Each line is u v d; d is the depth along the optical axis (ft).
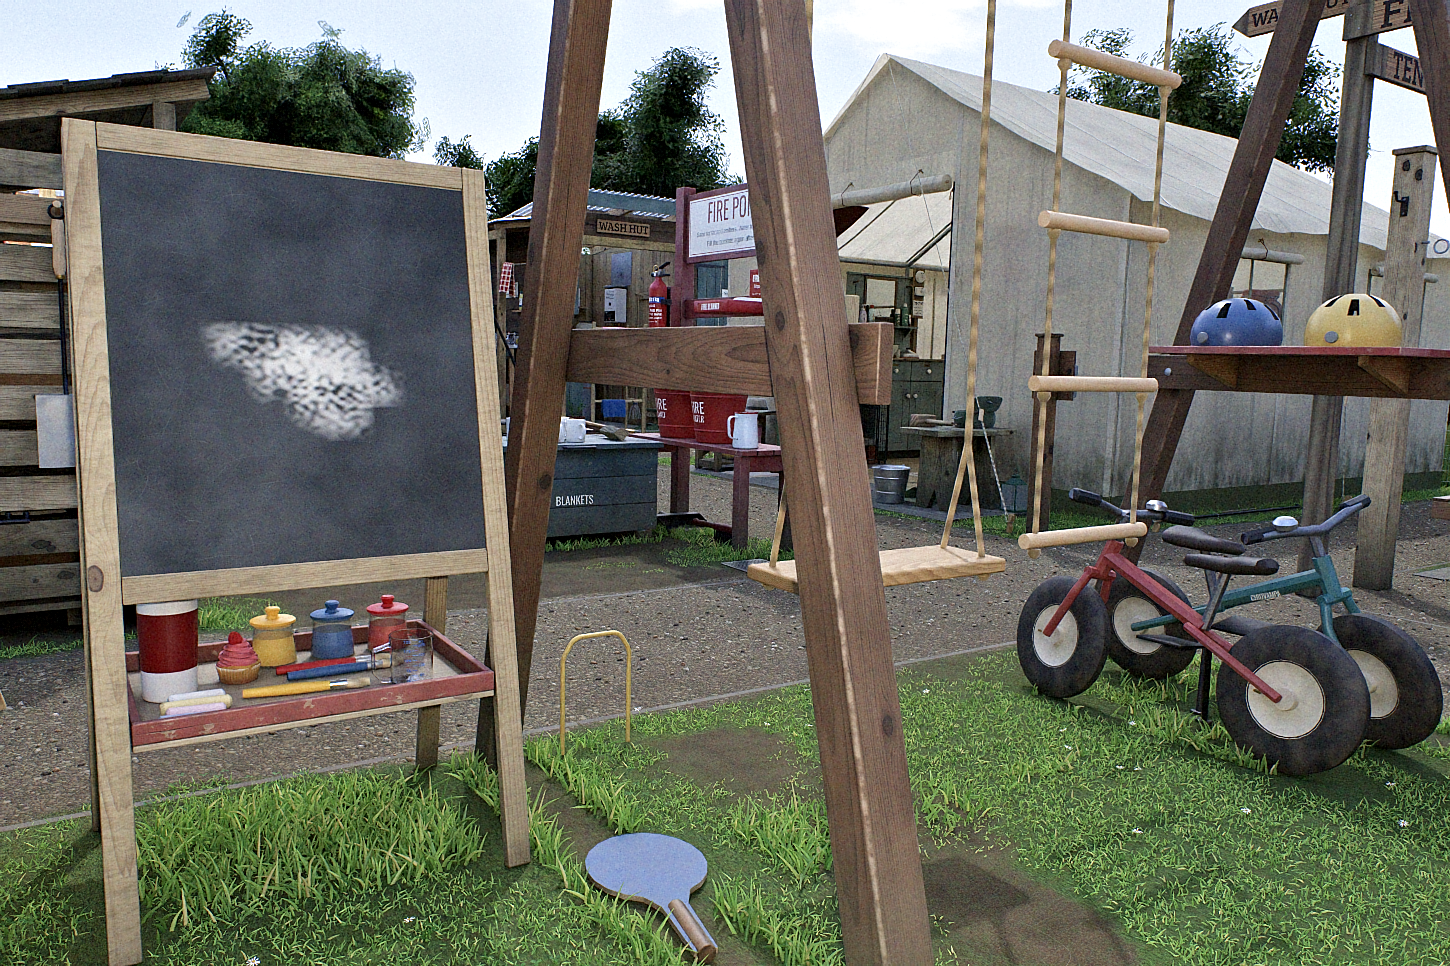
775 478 23.374
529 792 6.340
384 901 5.040
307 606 10.774
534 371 5.808
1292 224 19.771
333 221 5.119
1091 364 18.116
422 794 5.975
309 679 5.494
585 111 5.403
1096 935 4.907
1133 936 4.907
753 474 23.761
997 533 16.595
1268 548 15.966
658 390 15.824
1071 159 18.129
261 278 4.920
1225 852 5.793
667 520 16.471
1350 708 6.604
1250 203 8.680
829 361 3.770
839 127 23.436
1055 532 6.632
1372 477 12.989
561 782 6.418
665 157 77.558
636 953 4.621
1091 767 6.979
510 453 6.090
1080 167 18.124
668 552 14.313
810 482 3.721
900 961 3.538
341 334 5.103
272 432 4.901
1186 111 94.638
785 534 14.481
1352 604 7.577
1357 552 13.178
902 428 18.936
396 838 5.506
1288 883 5.459
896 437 28.873
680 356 4.872
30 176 8.805
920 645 9.905
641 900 5.053
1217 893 5.334
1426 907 5.249
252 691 5.154
